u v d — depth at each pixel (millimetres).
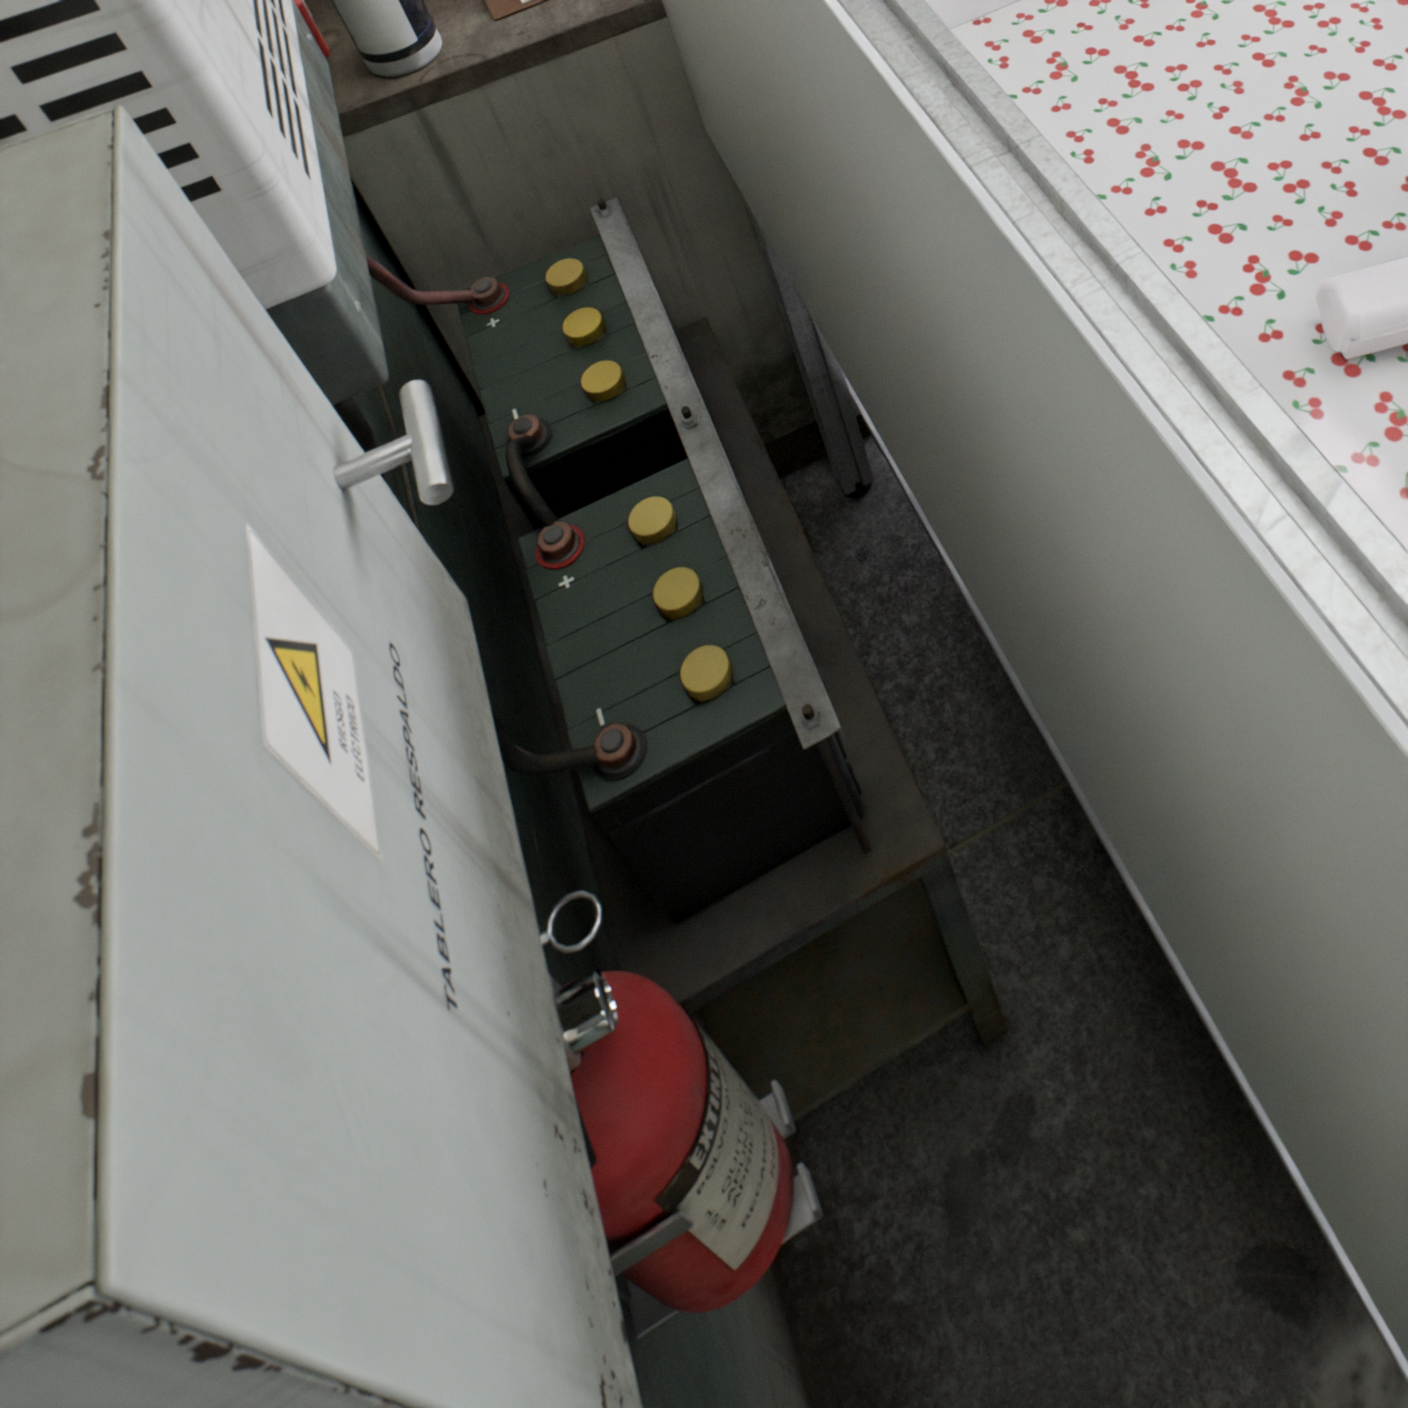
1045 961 1552
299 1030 309
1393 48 1591
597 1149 684
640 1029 718
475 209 1567
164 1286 226
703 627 1100
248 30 632
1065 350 579
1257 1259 1338
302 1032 310
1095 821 1435
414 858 431
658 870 1089
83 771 278
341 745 406
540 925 1035
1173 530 539
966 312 723
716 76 1309
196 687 329
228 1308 241
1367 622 445
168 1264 229
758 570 1129
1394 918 481
